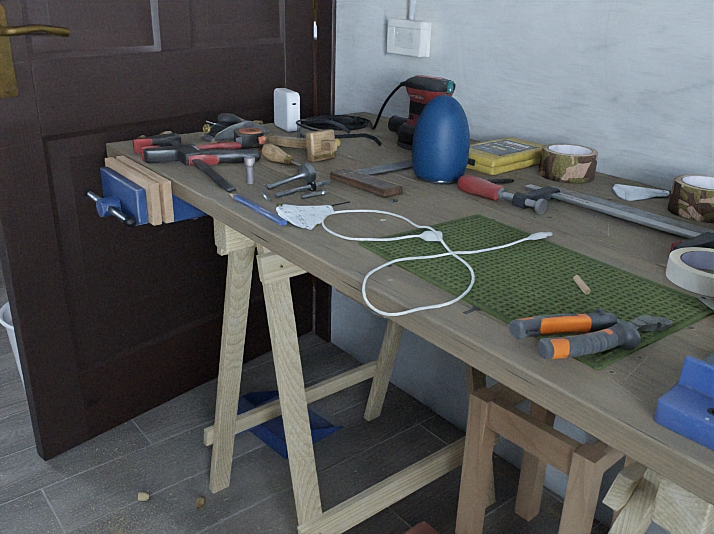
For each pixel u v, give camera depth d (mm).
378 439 1822
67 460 1710
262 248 1157
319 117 1718
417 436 1839
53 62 1433
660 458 556
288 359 1212
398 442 1813
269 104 1917
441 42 1613
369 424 1881
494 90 1522
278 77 1910
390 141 1516
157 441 1788
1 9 1327
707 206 1053
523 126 1484
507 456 1752
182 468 1695
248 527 1522
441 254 890
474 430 1303
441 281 824
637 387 627
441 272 849
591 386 626
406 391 2029
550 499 1629
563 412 624
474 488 1343
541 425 1201
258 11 1797
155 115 1651
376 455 1762
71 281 1614
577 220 1056
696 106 1185
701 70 1165
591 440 1530
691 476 537
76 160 1533
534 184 1233
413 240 948
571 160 1229
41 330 1583
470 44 1547
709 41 1147
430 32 1629
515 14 1435
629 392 619
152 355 1850
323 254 900
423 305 770
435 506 1598
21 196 1461
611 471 1504
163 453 1745
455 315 749
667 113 1228
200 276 1901
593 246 955
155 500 1591
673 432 566
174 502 1587
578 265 882
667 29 1197
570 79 1367
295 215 1007
